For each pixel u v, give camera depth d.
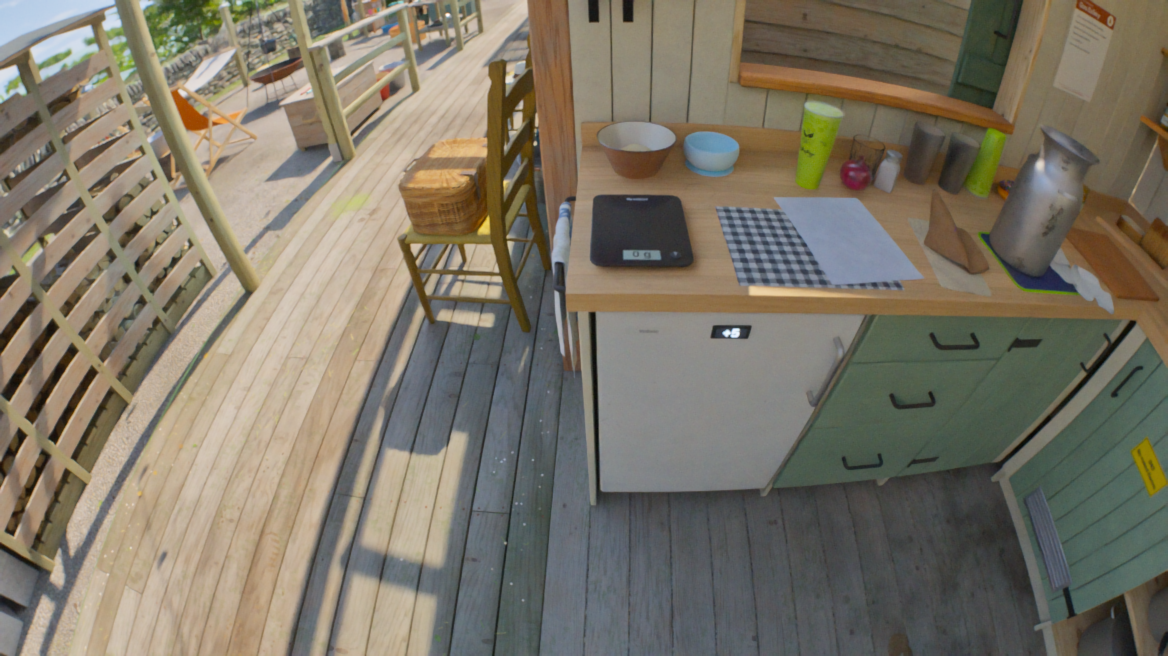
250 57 7.446
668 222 0.824
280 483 1.437
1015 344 0.783
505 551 1.306
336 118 3.015
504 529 1.344
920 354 0.824
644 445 1.100
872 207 0.893
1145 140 0.752
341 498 1.409
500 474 1.477
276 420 1.628
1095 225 0.895
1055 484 0.932
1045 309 0.676
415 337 1.919
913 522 1.231
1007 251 0.736
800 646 1.026
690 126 1.041
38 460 1.095
